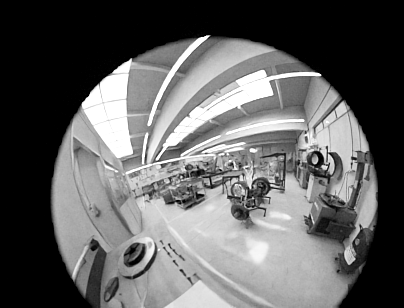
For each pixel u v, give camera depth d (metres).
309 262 0.573
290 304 0.272
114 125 1.322
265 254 1.001
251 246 1.205
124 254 0.295
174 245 0.449
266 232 1.377
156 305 0.132
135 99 0.879
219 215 2.210
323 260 0.447
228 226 1.770
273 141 6.298
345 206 0.368
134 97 0.782
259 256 1.005
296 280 0.482
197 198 3.045
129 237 1.194
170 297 0.178
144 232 0.583
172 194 3.072
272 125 3.066
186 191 2.820
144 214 3.030
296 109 1.707
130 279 0.203
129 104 0.912
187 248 1.377
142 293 0.161
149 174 7.931
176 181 2.887
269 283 0.613
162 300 0.159
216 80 0.626
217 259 1.117
